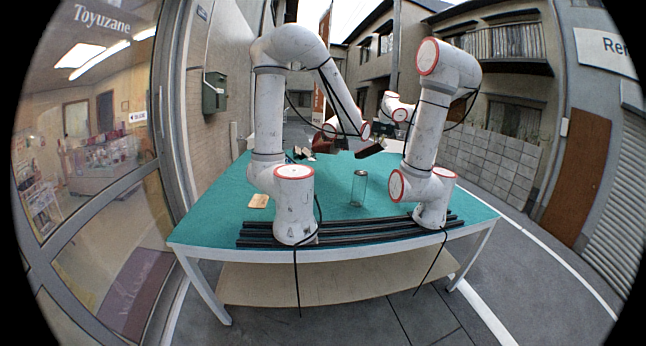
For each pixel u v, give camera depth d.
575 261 0.670
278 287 0.837
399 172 0.573
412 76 5.904
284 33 0.356
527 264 1.022
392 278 0.936
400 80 5.889
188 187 1.069
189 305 0.739
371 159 1.559
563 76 0.875
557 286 0.585
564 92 0.952
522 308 0.625
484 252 1.340
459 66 0.346
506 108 4.730
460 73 0.360
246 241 0.510
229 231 0.562
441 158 4.228
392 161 1.557
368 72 8.332
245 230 0.553
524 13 1.413
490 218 0.711
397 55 5.249
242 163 1.236
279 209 0.497
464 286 1.018
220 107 1.393
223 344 0.587
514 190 2.205
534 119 2.354
